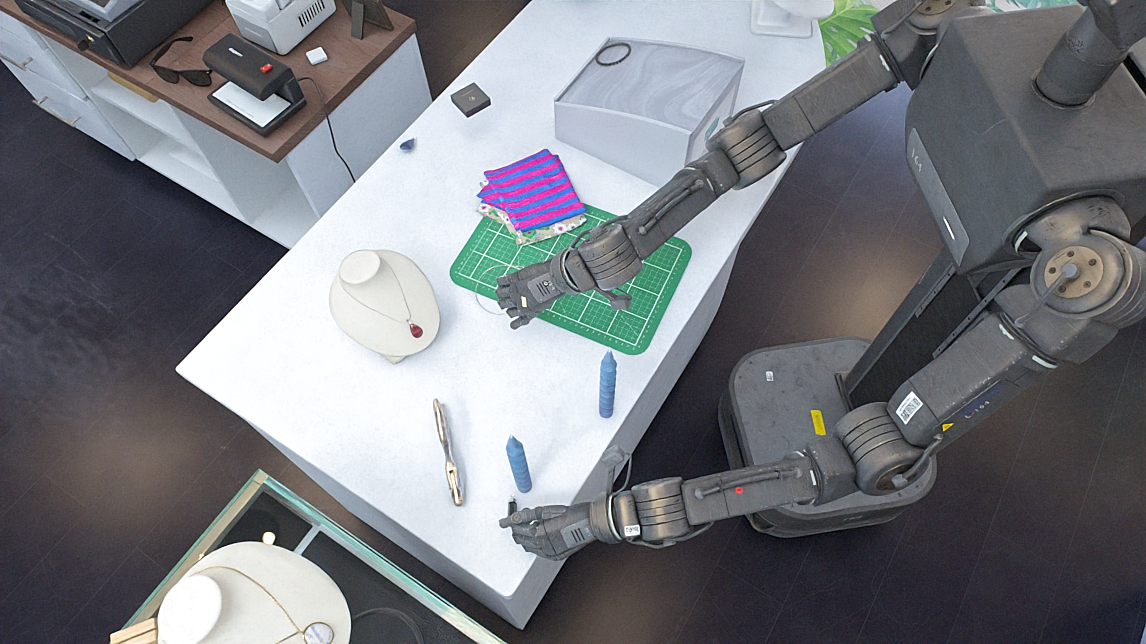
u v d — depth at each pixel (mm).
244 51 1593
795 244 2332
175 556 1912
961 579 1849
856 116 2580
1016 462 1988
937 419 868
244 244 2371
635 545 1903
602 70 1319
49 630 1832
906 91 2631
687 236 1265
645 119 1198
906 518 1923
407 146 1354
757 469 922
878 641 1786
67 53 2055
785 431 1780
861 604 1826
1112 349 2140
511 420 1113
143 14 1696
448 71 2720
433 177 1337
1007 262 907
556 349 1168
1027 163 797
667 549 1897
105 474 2019
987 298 1196
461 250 1257
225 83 1678
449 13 2868
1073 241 781
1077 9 895
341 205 1310
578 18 1527
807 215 2384
